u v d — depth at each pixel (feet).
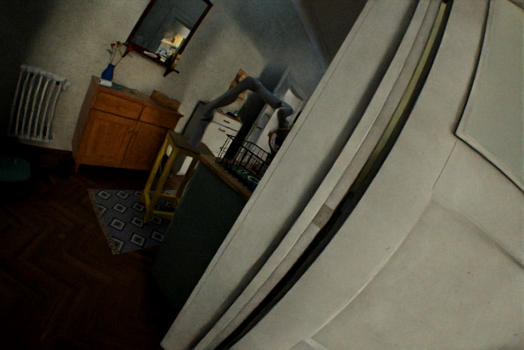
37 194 2.845
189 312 2.012
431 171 1.156
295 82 12.940
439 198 1.125
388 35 1.394
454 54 1.091
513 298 0.684
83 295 2.120
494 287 0.809
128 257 3.516
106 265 2.975
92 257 2.883
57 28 2.807
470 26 1.002
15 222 1.945
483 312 0.803
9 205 2.024
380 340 1.153
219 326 1.758
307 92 15.224
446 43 1.118
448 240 1.077
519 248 0.735
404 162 1.243
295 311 1.442
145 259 3.775
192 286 2.853
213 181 2.839
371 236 1.288
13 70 2.298
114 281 2.807
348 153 1.438
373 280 1.274
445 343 0.892
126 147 5.320
